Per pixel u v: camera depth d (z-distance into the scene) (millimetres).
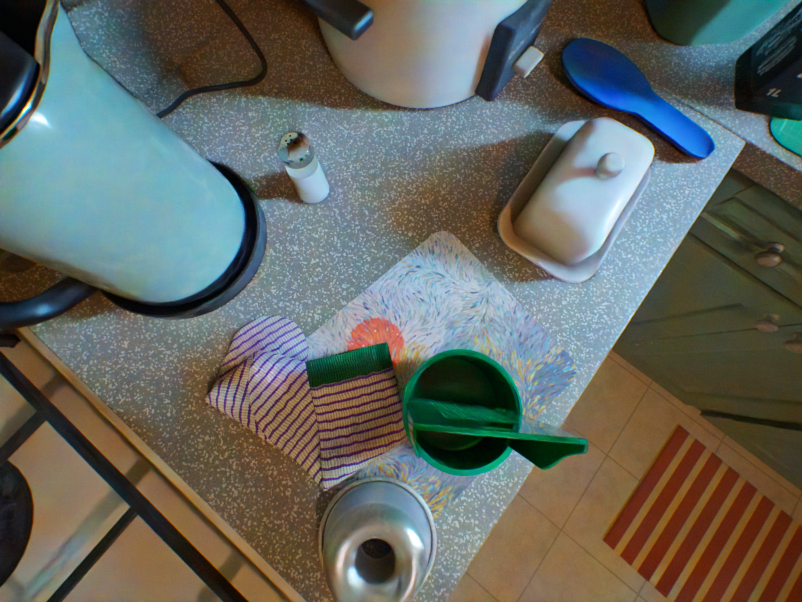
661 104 403
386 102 388
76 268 235
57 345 340
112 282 262
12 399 366
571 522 1130
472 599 1077
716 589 1093
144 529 340
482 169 391
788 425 860
